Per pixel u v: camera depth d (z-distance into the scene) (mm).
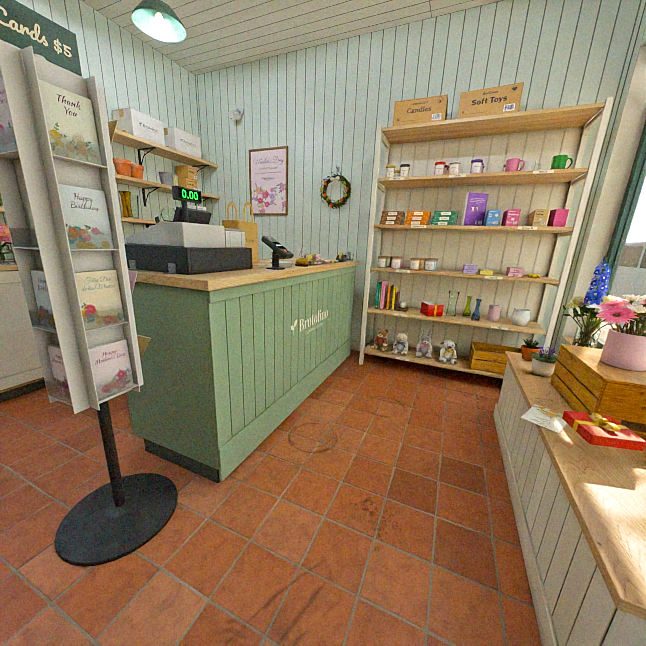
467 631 850
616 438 848
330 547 1071
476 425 1844
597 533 667
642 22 1766
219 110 3062
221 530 1117
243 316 1280
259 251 3260
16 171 802
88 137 812
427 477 1415
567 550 785
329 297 2162
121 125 2407
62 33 799
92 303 880
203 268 1228
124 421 1746
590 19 1865
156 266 1230
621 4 1799
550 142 2064
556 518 874
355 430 1747
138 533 1072
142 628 829
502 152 2185
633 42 1815
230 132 3069
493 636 841
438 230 2457
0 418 1729
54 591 906
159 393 1334
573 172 1816
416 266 2354
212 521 1153
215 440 1250
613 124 1931
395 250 2656
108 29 2330
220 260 1310
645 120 1801
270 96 2810
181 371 1236
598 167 2006
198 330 1139
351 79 2495
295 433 1698
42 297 858
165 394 1317
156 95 2747
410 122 2129
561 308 2270
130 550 1021
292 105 2746
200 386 1209
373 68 2411
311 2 2091
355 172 2655
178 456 1404
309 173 2829
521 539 1103
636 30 1799
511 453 1435
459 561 1040
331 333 2309
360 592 936
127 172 2420
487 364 2289
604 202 1960
